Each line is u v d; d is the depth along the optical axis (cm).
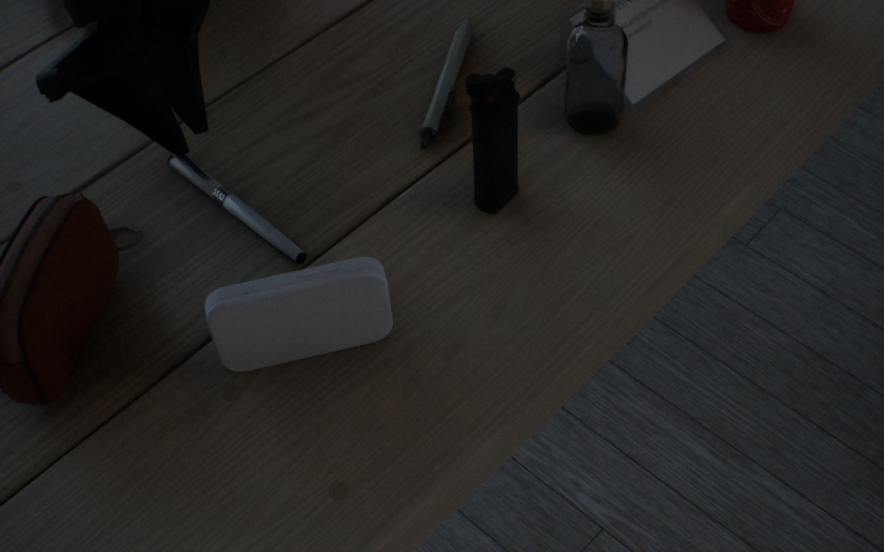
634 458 139.0
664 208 66.2
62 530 53.1
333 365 59.4
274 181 69.3
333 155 70.6
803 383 145.3
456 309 61.6
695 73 74.7
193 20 62.6
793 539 130.0
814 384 145.1
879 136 177.3
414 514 53.3
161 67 65.1
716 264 160.1
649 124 71.3
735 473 136.7
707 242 65.7
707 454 138.8
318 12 81.3
